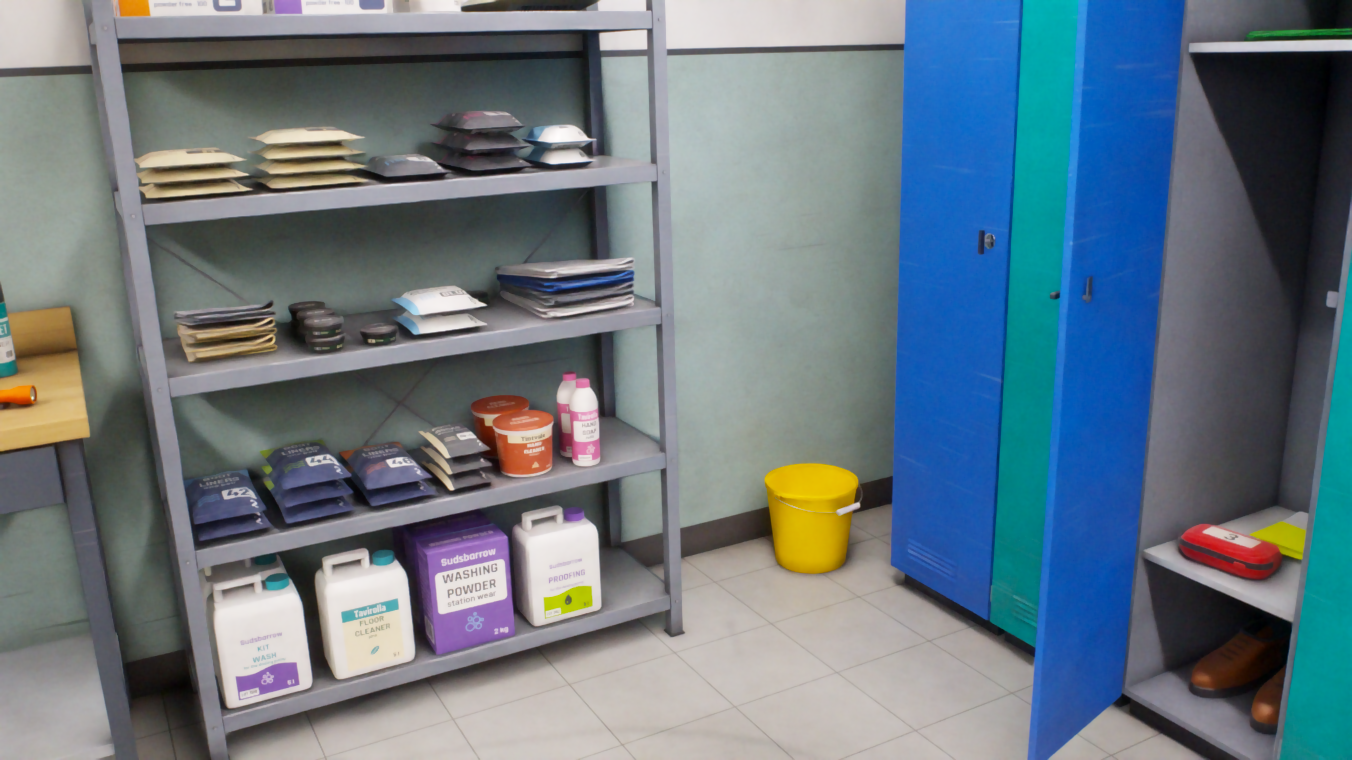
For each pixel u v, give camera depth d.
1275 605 2.223
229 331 2.414
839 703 2.693
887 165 3.542
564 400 2.832
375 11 2.312
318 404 2.844
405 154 2.610
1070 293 2.039
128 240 2.170
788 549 3.368
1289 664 2.195
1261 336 2.524
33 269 2.466
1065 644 2.302
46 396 2.164
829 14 3.313
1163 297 2.327
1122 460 2.332
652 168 2.684
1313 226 2.520
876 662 2.870
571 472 2.773
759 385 3.496
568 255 3.084
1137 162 2.134
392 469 2.613
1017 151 2.591
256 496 2.505
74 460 2.056
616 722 2.640
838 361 3.626
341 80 2.692
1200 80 2.233
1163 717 2.530
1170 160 2.235
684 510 3.467
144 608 2.749
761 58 3.235
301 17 2.231
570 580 2.855
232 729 2.496
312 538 2.486
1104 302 2.142
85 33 2.412
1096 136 2.002
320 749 2.561
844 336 3.614
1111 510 2.340
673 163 3.175
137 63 2.474
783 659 2.897
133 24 2.091
